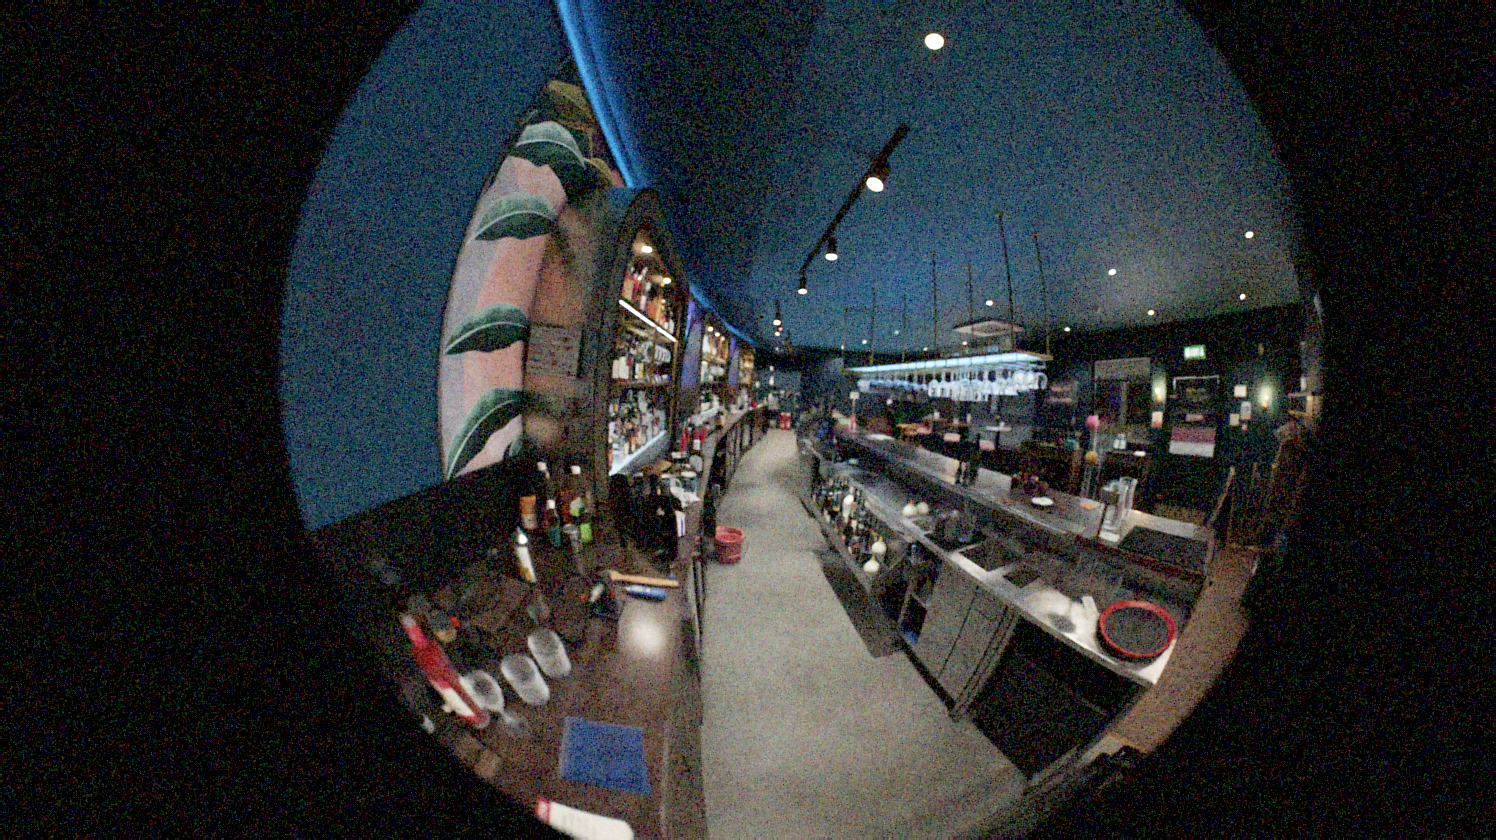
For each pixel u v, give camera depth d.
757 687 0.976
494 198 0.538
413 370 0.322
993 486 1.596
